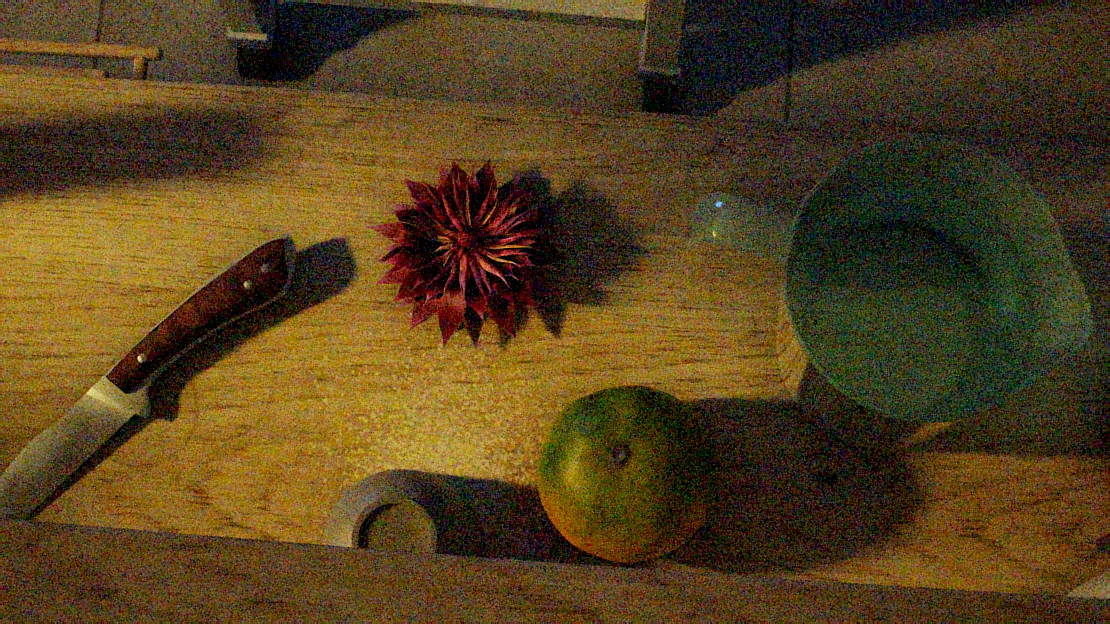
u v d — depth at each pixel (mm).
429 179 1113
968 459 1085
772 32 2014
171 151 1117
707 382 1093
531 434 1089
